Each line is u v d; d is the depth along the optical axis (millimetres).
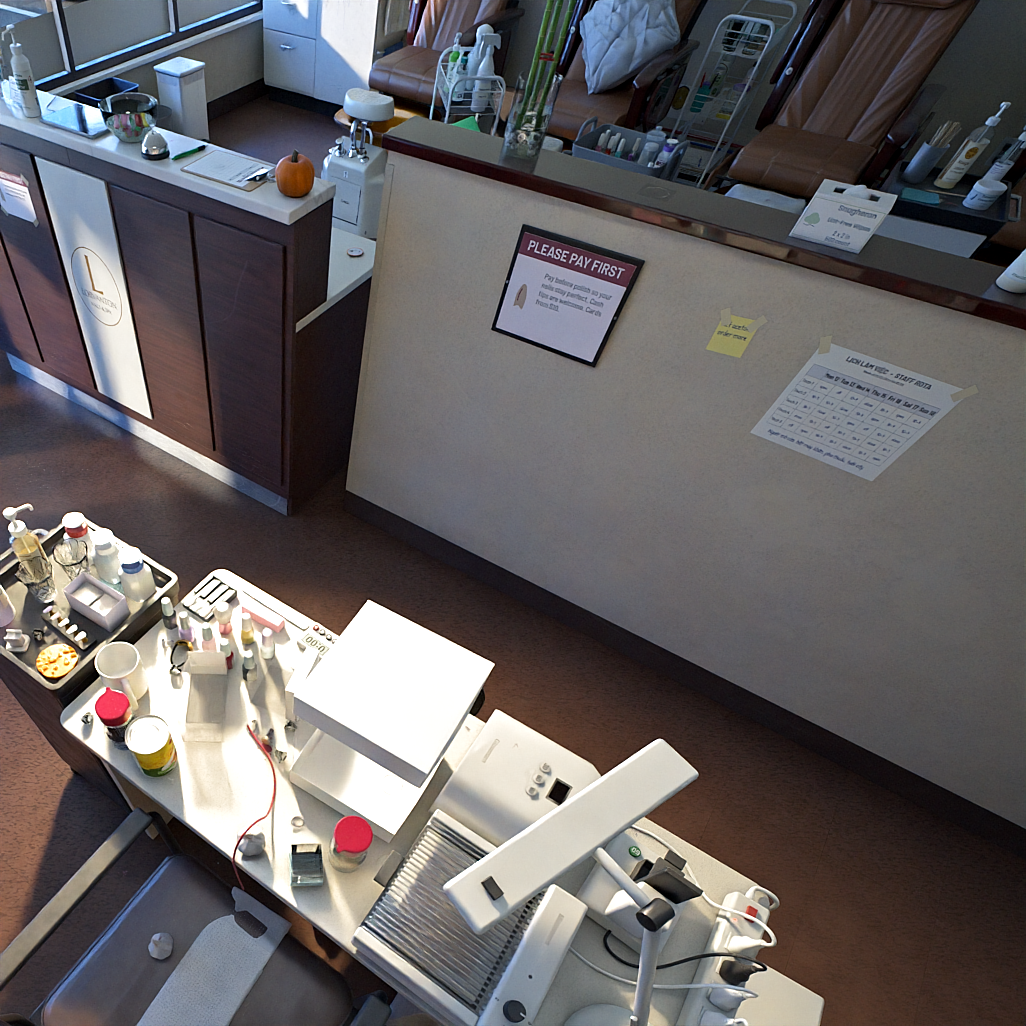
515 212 1419
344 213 3626
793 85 3024
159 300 2037
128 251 1970
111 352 2388
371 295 1775
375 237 3662
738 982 855
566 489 1826
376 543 2392
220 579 1277
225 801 1046
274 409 2062
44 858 1765
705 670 1965
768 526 1556
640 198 1276
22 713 2010
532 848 640
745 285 1262
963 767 1679
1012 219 2012
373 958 887
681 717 1991
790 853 1762
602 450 1679
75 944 1645
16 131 1922
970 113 3136
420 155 1440
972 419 1196
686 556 1743
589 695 2035
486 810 942
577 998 889
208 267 1820
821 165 2739
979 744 1611
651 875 840
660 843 1005
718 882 973
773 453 1438
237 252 1723
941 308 1120
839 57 2799
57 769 1907
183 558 2356
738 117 3625
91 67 3793
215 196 1629
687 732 1963
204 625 1142
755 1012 1195
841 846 1772
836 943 1638
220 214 1684
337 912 952
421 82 3388
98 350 2430
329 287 1908
